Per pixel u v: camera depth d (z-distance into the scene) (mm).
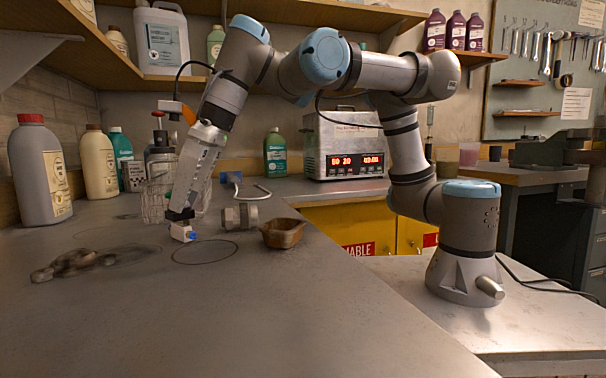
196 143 398
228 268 354
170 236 485
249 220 490
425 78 406
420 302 478
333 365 196
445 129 1701
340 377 186
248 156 1371
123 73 899
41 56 579
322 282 313
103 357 209
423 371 190
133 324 247
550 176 1091
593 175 1064
